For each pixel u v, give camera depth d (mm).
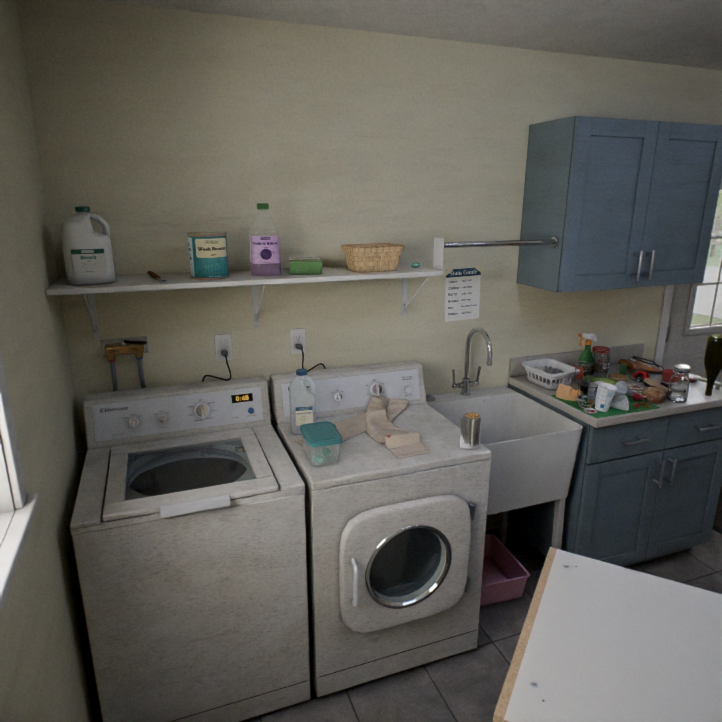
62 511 1701
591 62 2572
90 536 1592
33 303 1595
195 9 1944
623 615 1280
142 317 2179
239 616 1839
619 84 2655
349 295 2458
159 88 1992
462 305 2674
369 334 2543
